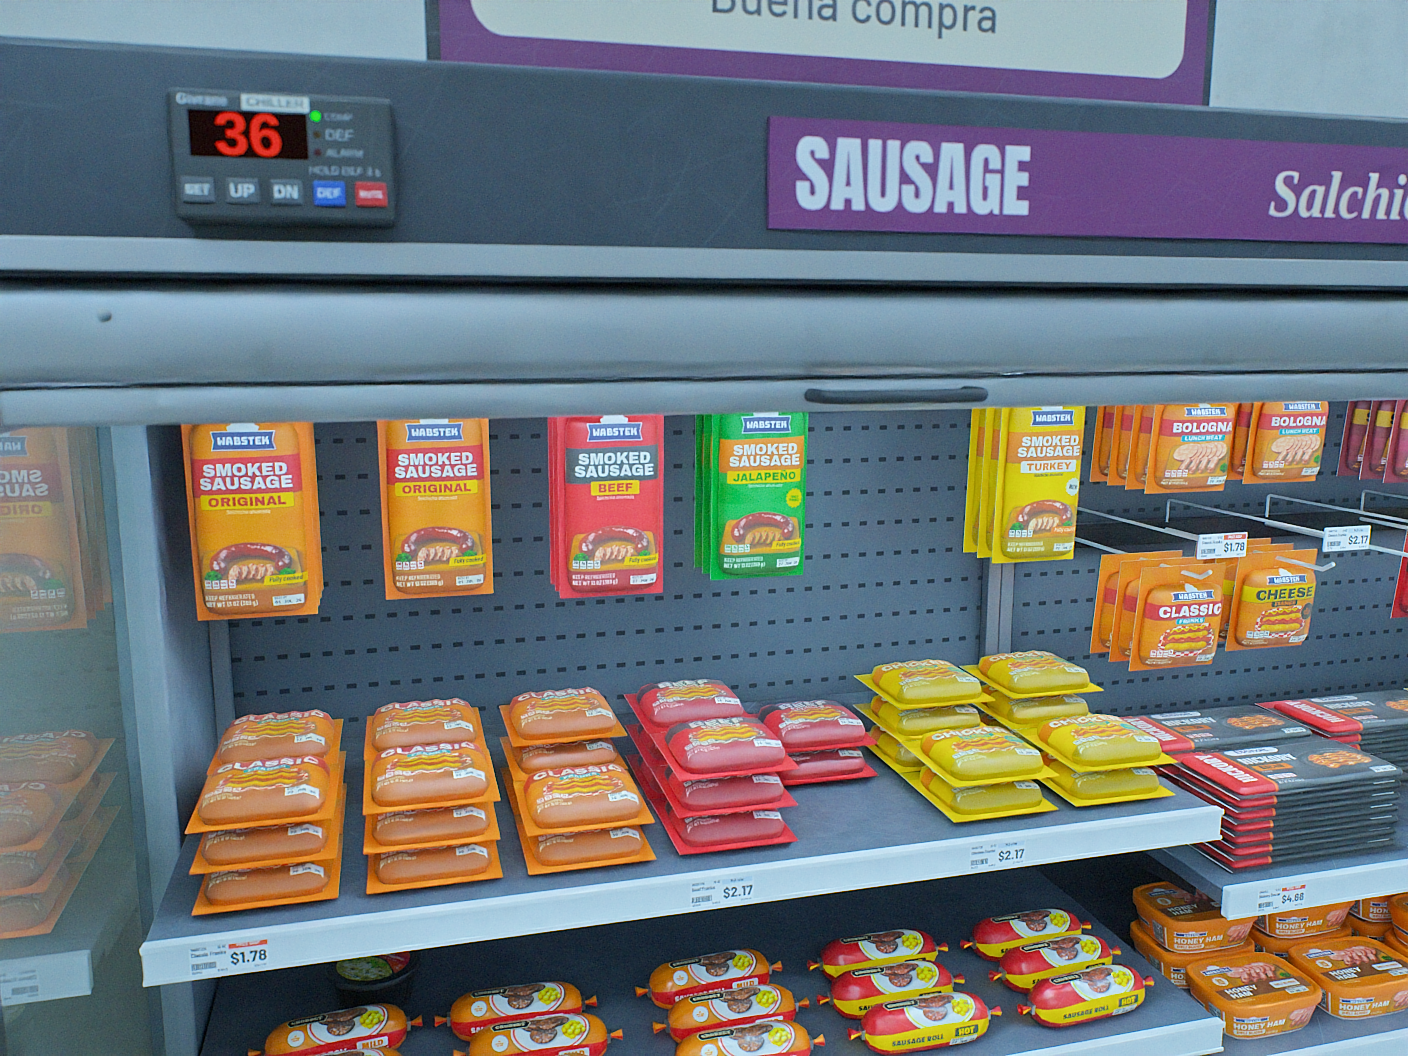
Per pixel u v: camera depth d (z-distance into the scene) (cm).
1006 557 158.2
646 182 73.5
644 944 158.3
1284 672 208.8
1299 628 170.1
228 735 130.4
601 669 174.4
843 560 182.0
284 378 71.3
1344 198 87.1
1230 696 206.5
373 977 141.1
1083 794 138.8
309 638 162.2
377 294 71.6
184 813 134.5
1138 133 82.1
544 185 71.8
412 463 132.2
